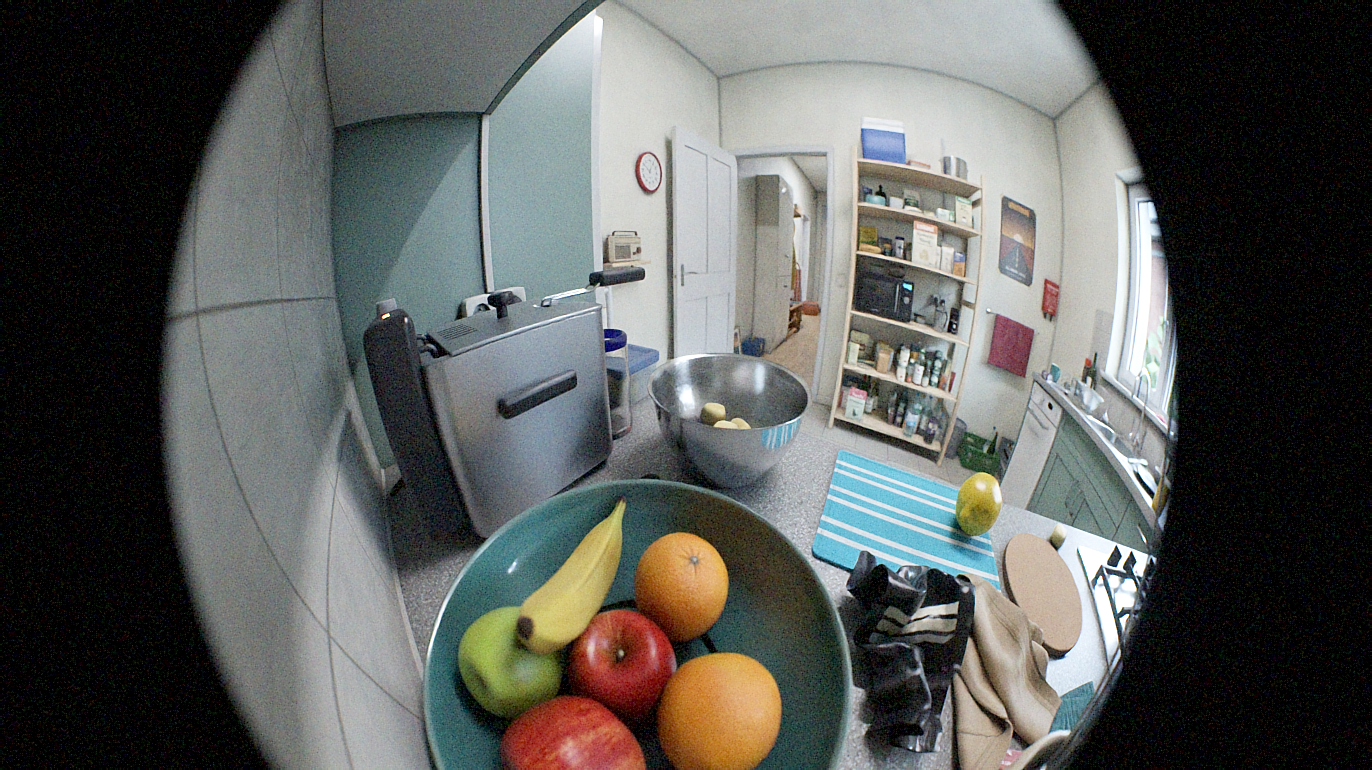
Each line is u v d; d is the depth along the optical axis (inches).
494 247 19.85
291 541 2.04
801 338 187.44
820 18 42.58
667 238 87.58
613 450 18.69
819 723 4.19
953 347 67.67
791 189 142.73
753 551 9.23
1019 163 29.82
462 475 10.03
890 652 5.91
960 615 5.11
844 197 78.98
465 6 4.87
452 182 15.38
